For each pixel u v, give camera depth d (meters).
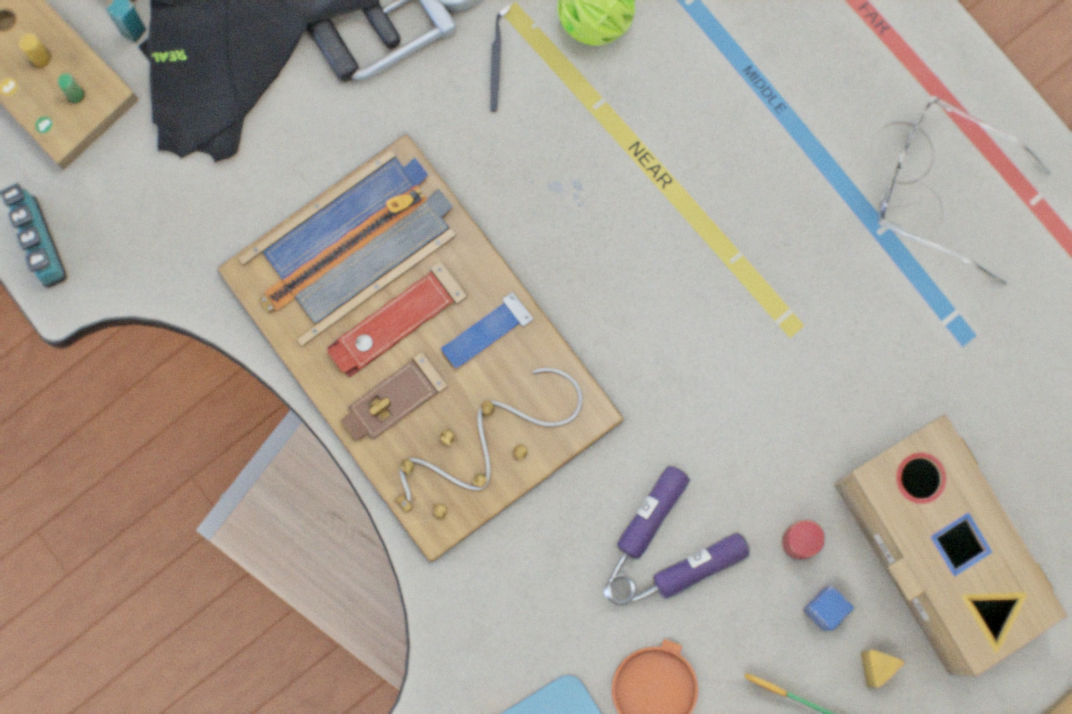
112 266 1.613
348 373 1.582
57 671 2.284
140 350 2.360
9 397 2.347
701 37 1.656
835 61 1.654
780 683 1.553
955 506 1.487
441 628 1.559
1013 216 1.629
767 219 1.626
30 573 2.306
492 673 1.552
